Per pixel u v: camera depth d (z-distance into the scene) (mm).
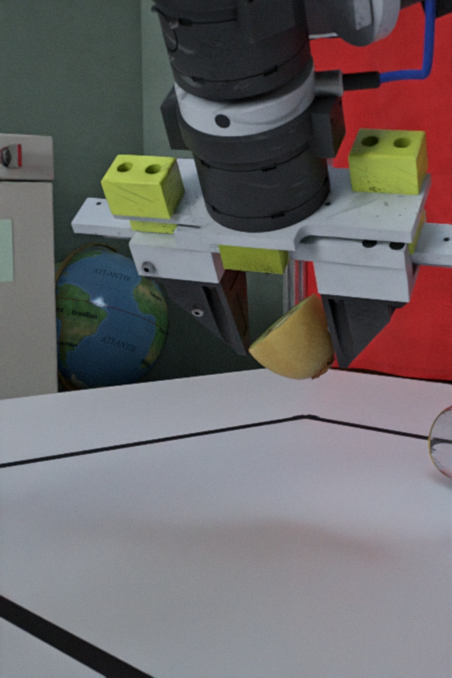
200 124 442
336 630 432
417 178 465
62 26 2077
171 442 821
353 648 413
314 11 501
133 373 1850
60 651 413
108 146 2159
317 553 535
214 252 508
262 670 394
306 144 452
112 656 408
